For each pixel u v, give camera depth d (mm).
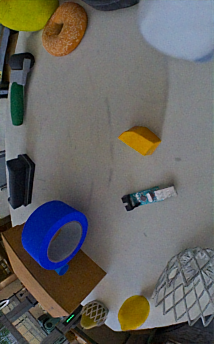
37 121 288
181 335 962
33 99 278
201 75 122
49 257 213
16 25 170
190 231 174
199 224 165
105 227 260
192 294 194
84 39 179
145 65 150
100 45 170
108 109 193
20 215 513
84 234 284
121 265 268
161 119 160
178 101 144
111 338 1586
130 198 204
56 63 219
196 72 124
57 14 163
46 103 258
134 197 206
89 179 248
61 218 217
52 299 227
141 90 162
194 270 178
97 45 172
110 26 153
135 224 221
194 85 129
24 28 180
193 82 129
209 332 767
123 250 252
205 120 134
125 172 206
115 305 341
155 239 208
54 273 265
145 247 222
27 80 275
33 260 269
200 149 145
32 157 335
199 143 144
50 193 331
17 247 274
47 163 304
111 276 300
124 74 166
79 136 234
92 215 270
